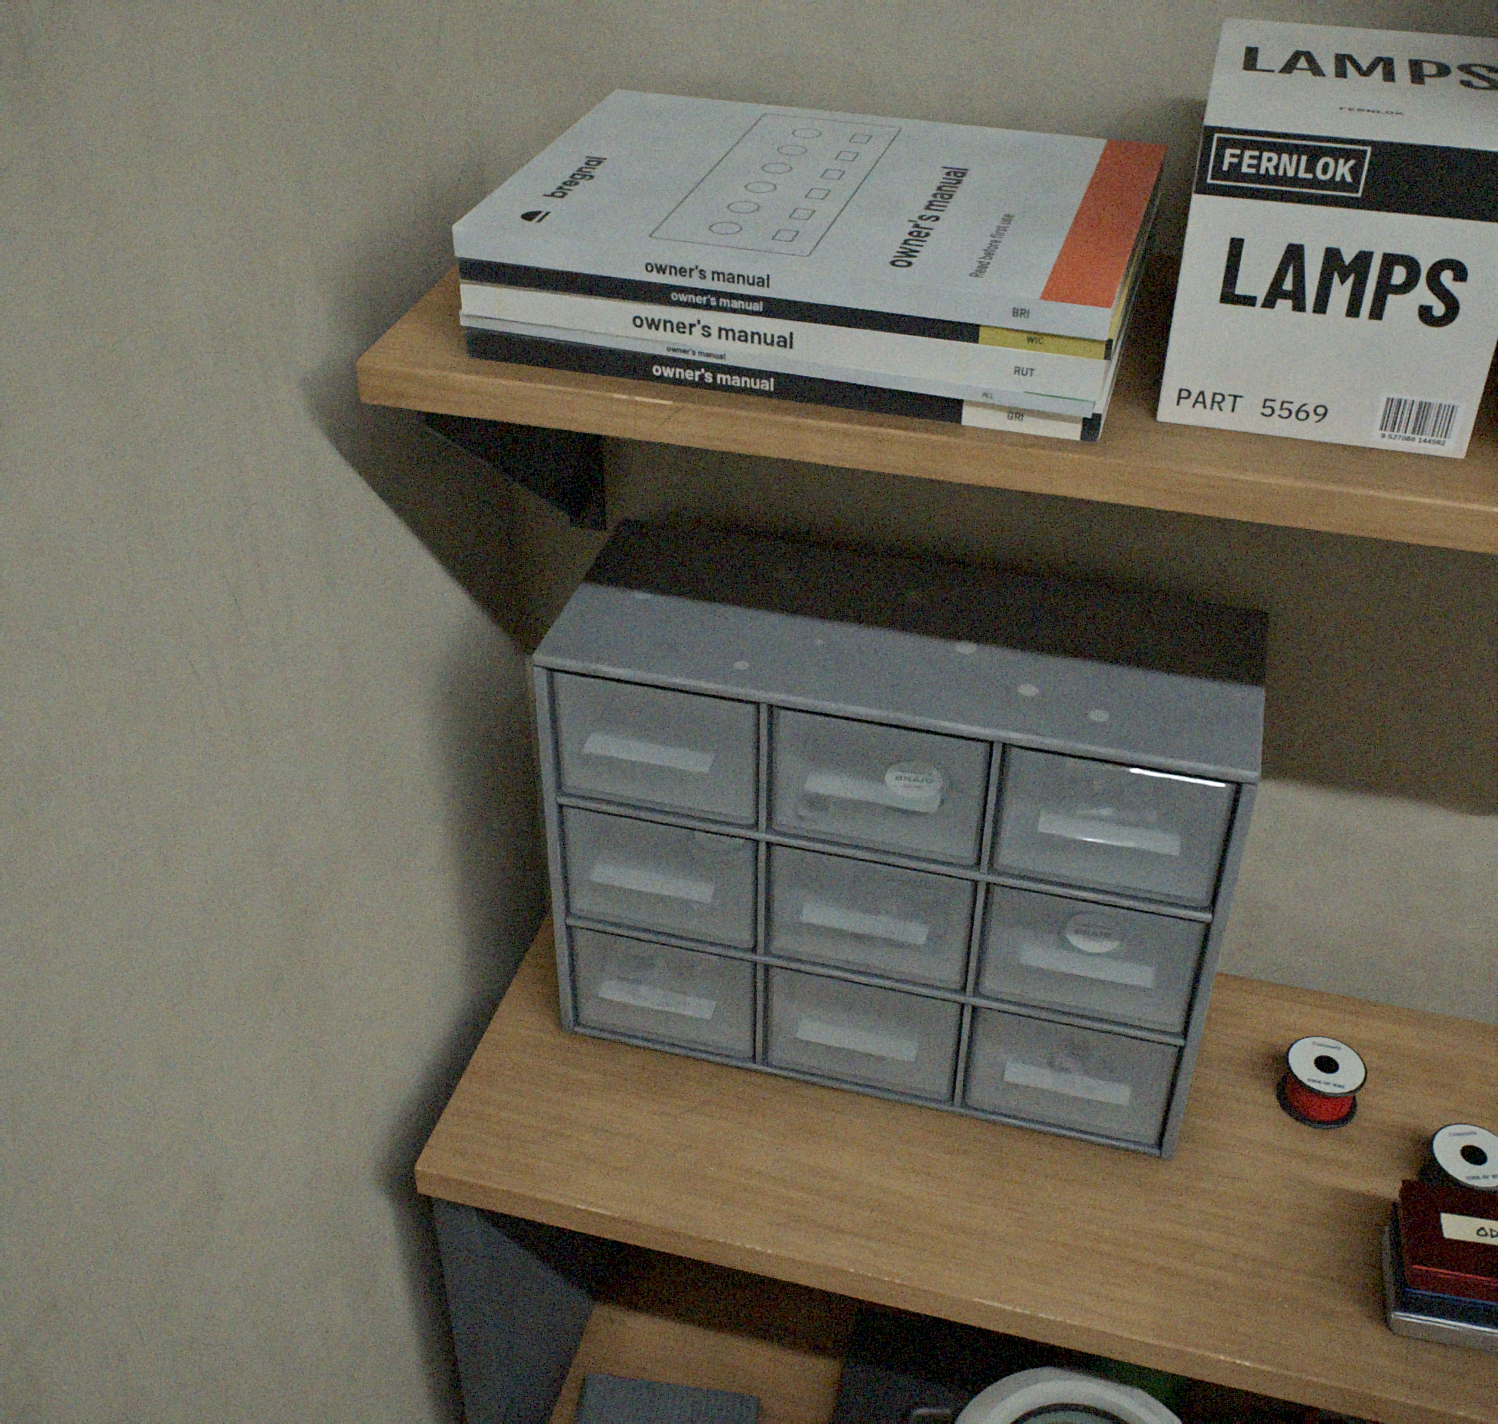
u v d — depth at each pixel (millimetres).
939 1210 1041
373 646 986
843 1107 1104
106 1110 788
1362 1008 1174
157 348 731
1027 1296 993
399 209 930
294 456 861
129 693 752
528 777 1284
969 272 744
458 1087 1117
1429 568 1012
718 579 1040
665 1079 1122
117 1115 797
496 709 1196
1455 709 1060
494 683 1184
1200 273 728
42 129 637
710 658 973
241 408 804
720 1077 1124
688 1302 1453
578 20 962
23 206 633
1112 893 967
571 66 978
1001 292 727
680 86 968
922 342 749
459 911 1188
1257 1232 1028
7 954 696
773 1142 1081
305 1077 989
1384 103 715
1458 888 1134
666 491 1123
